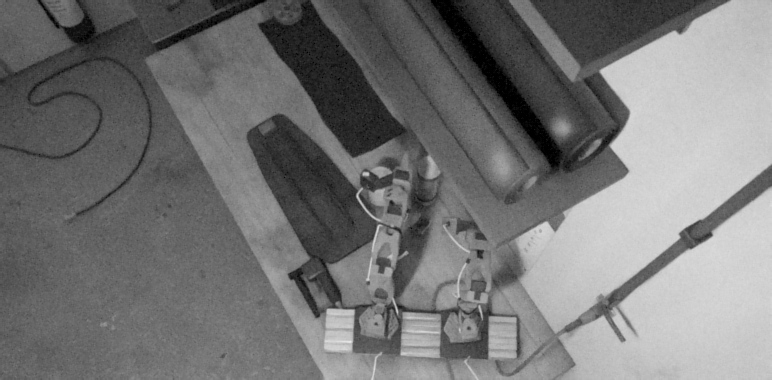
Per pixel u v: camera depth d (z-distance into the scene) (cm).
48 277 239.5
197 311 236.0
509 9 78.4
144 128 256.4
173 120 257.4
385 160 151.5
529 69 77.3
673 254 80.4
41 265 240.8
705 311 84.8
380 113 154.8
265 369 230.2
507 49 78.7
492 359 137.4
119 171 251.3
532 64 77.0
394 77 87.4
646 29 46.5
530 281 138.1
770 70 56.9
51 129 256.2
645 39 47.2
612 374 123.8
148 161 252.5
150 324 234.6
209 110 155.1
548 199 82.6
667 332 96.6
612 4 47.0
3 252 242.1
